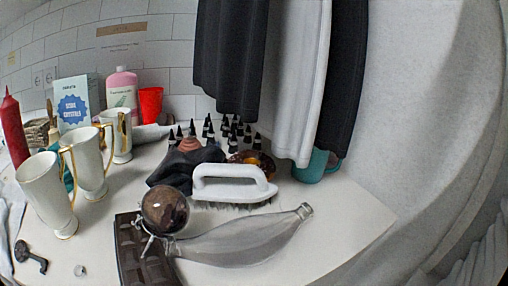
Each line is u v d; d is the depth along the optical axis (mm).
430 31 176
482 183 88
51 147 245
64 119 378
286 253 214
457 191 149
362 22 212
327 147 311
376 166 341
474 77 111
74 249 131
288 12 218
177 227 167
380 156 332
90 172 215
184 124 542
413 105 249
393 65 279
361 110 378
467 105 135
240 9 181
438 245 148
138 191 292
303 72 238
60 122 374
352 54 254
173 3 498
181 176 306
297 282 169
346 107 278
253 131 637
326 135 301
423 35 194
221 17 194
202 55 407
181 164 311
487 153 94
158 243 179
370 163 358
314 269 186
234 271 183
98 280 112
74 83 357
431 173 211
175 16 522
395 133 294
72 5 314
